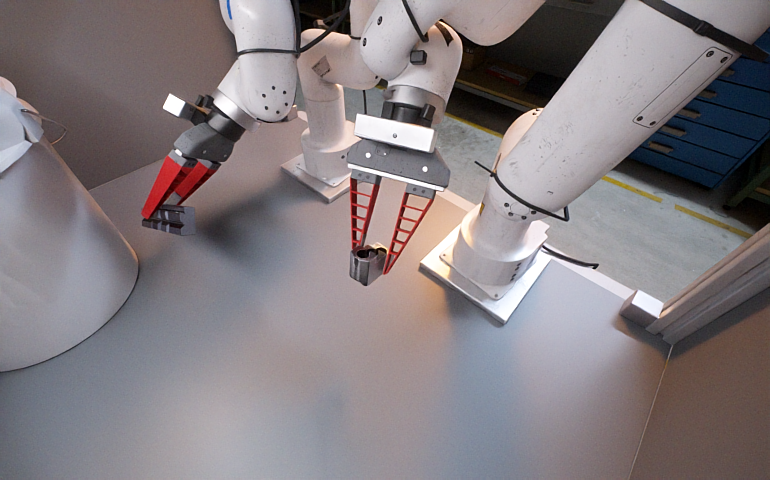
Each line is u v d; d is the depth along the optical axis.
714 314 0.443
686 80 0.215
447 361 0.491
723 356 0.382
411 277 0.589
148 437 0.421
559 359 0.495
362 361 0.489
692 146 1.843
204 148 0.480
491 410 0.447
